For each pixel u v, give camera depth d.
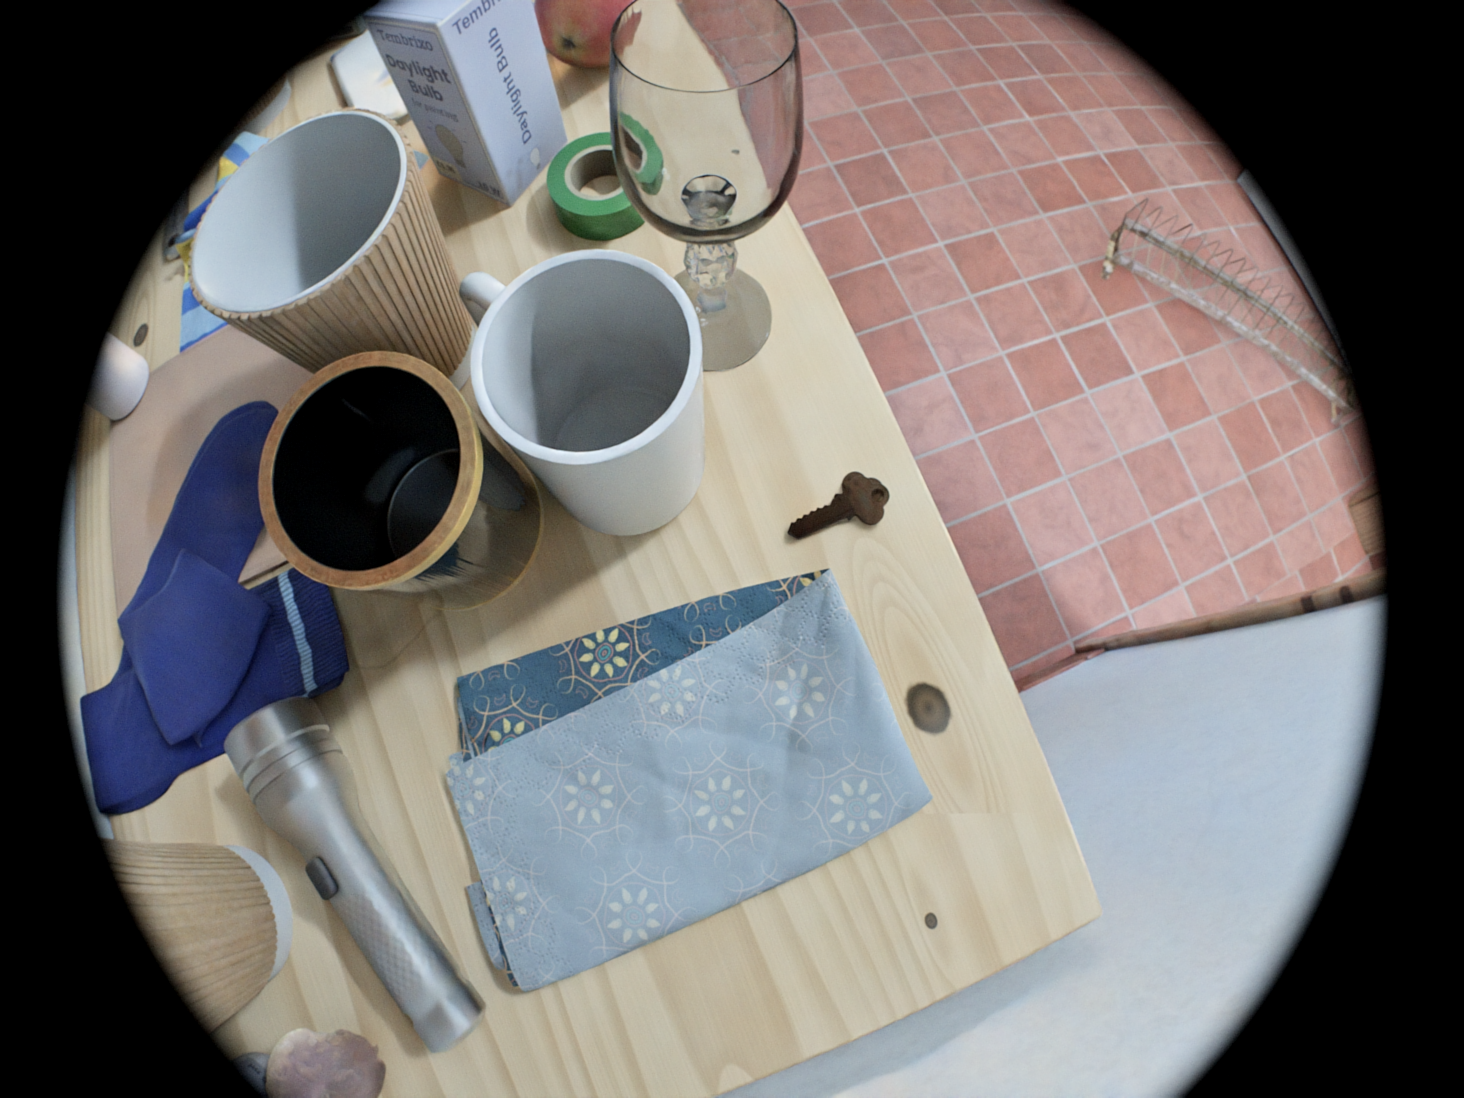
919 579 0.285
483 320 0.204
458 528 0.199
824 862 0.250
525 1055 0.246
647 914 0.244
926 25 1.483
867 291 1.305
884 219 1.343
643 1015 0.249
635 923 0.243
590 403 0.295
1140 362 1.276
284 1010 0.247
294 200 0.229
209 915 0.200
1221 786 0.356
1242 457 1.234
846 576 0.285
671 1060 0.246
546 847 0.255
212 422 0.298
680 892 0.246
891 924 0.256
